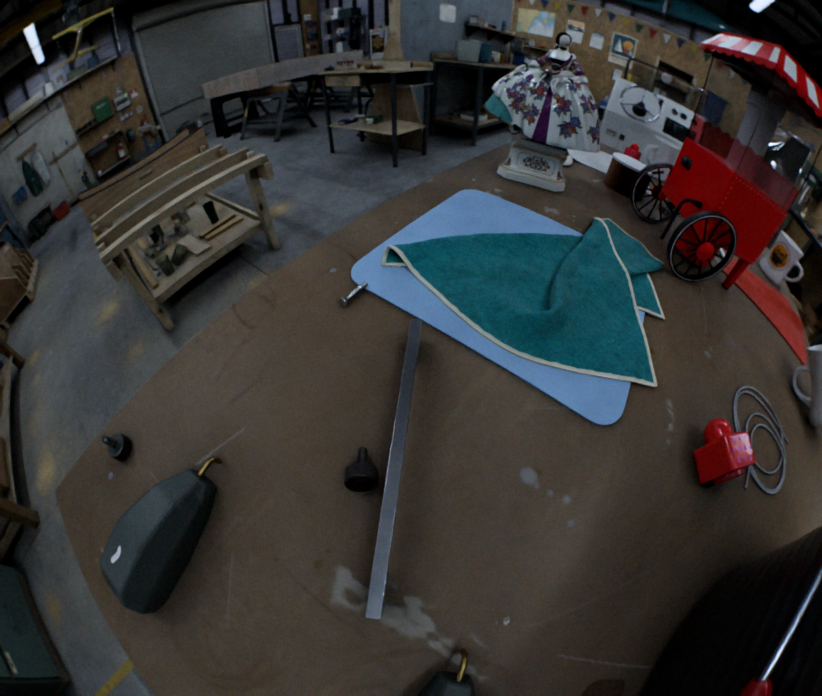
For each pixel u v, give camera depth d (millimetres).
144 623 124
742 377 251
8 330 1403
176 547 148
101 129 2920
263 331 282
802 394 215
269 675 122
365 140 2788
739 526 157
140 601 116
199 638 129
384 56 1930
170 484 164
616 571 161
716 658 59
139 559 122
